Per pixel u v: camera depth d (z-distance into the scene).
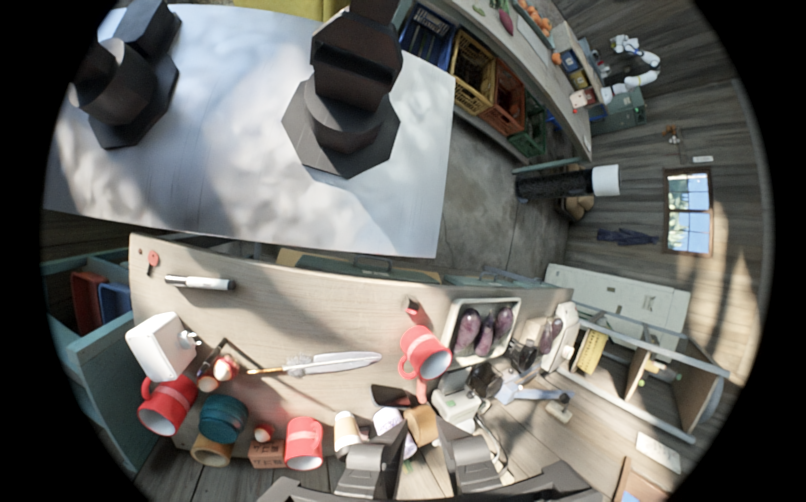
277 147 0.240
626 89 1.022
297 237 0.269
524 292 0.577
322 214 0.283
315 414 0.300
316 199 0.277
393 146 0.314
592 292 1.542
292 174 0.256
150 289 0.158
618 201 1.789
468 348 0.471
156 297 0.164
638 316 1.033
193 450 0.131
